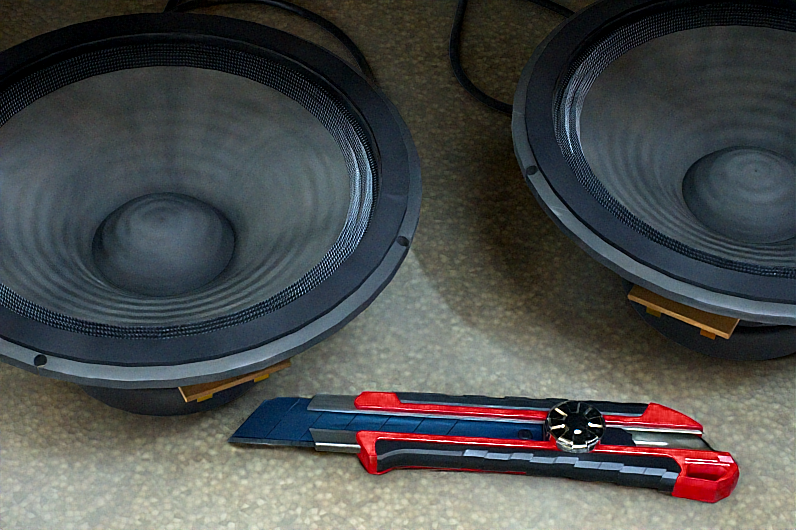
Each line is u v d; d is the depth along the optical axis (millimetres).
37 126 747
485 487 732
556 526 720
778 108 789
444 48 925
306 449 743
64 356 643
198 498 724
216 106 764
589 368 778
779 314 672
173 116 763
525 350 784
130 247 723
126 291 716
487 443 730
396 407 742
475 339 787
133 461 736
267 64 764
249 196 746
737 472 726
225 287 700
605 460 726
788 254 718
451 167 863
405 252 690
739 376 777
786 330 765
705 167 770
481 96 893
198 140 760
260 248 720
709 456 729
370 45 925
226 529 714
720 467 726
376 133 729
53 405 755
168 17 776
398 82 905
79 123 755
